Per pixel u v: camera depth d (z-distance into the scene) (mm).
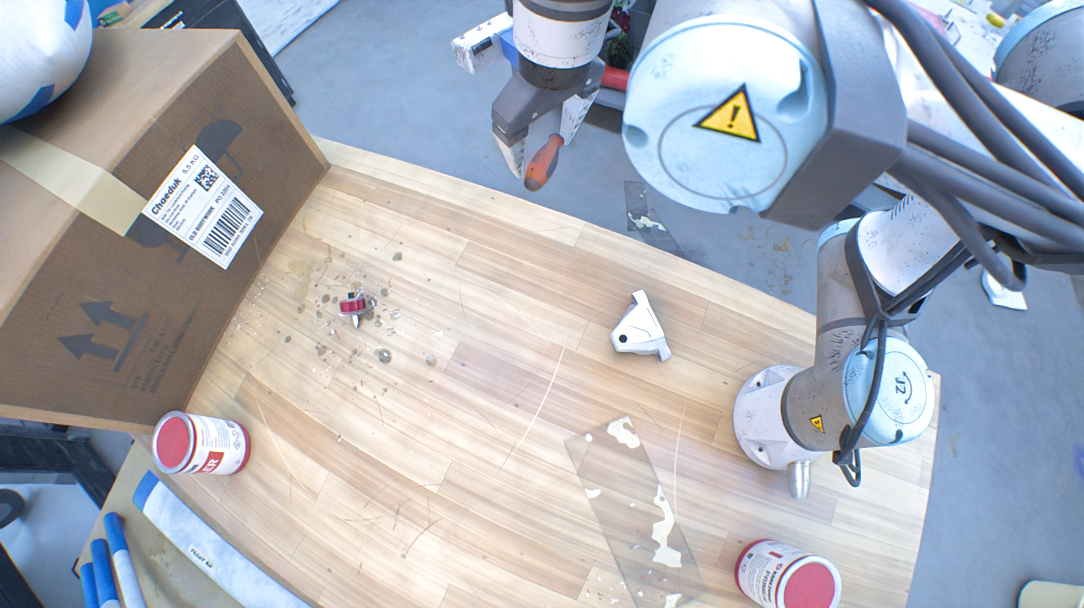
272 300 497
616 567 384
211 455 354
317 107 1910
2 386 212
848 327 297
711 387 458
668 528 399
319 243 531
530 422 444
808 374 339
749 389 434
